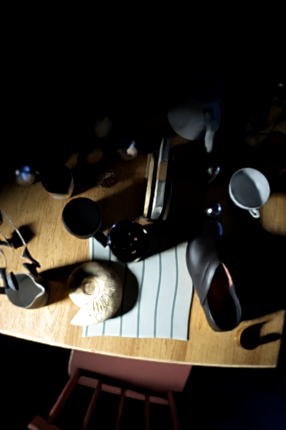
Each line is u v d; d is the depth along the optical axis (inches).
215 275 33.46
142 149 37.81
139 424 56.40
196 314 33.90
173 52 46.71
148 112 38.93
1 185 36.25
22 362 58.42
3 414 55.31
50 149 37.42
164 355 32.79
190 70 36.76
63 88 39.32
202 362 32.72
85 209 31.38
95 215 31.37
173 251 35.30
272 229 36.28
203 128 36.06
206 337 33.36
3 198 35.92
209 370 59.49
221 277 33.21
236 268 35.15
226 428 56.43
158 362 43.01
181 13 41.29
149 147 37.90
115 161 37.37
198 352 32.96
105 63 40.37
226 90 40.14
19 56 73.85
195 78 32.78
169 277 34.68
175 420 34.68
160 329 33.39
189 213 36.34
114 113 38.73
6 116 69.94
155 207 31.08
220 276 33.29
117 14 77.81
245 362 32.79
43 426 27.31
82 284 32.78
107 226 35.68
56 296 33.78
